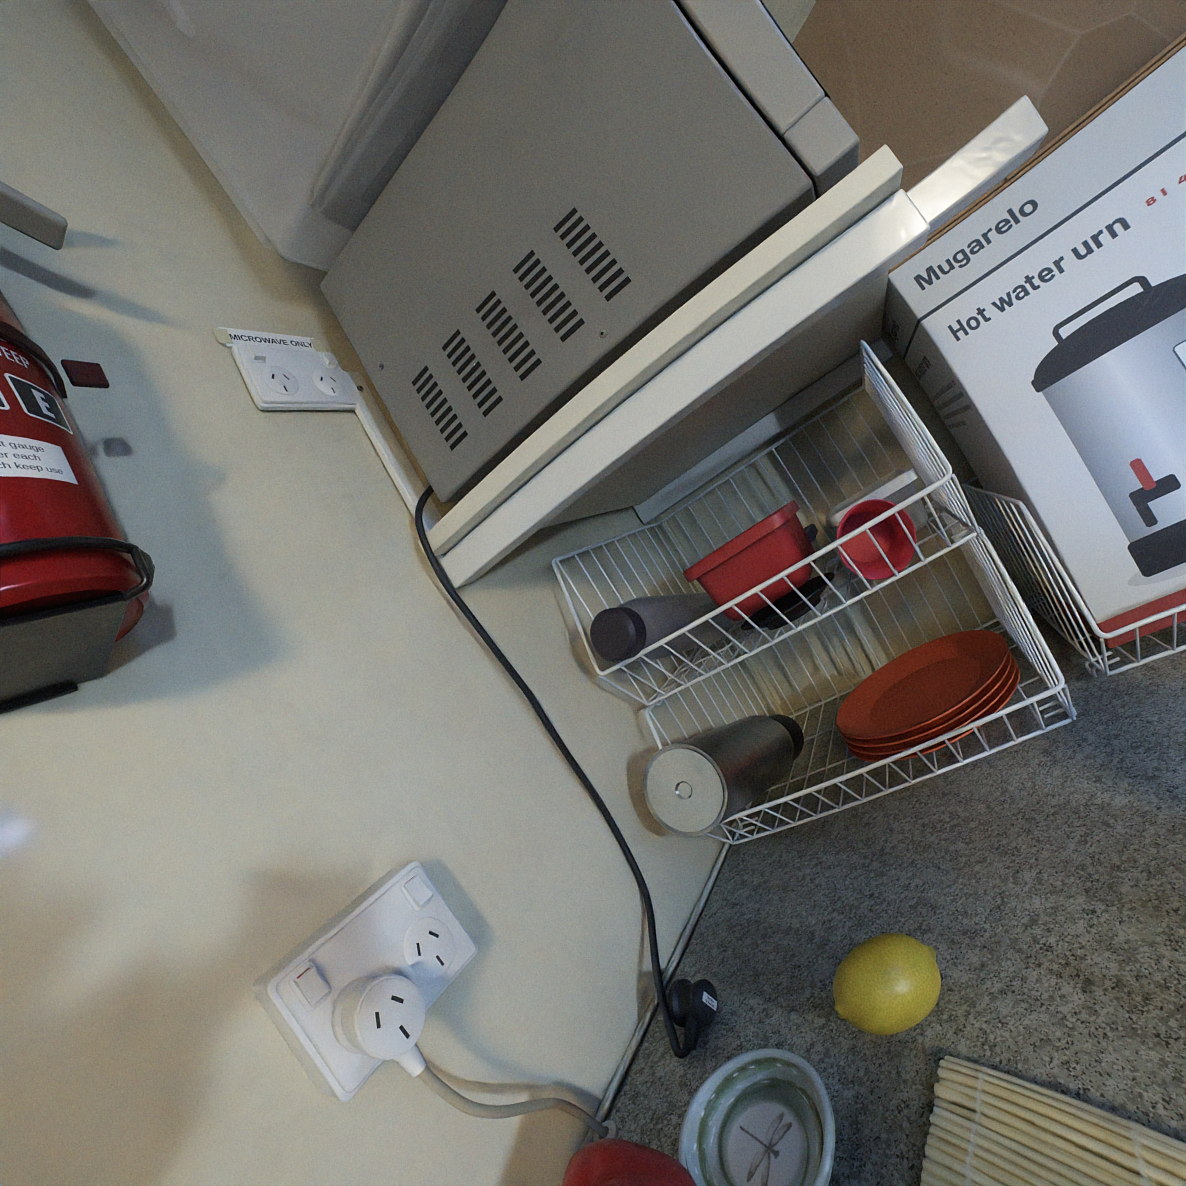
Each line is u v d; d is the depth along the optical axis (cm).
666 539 95.0
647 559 86.0
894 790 50.5
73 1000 19.6
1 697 21.1
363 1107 24.9
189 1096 20.7
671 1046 35.7
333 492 45.0
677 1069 34.7
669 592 86.3
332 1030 23.3
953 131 43.0
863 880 43.1
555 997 37.2
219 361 41.0
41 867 20.6
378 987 23.4
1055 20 39.0
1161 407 40.2
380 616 43.1
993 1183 19.8
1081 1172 19.1
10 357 20.3
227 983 23.5
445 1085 24.1
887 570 50.1
